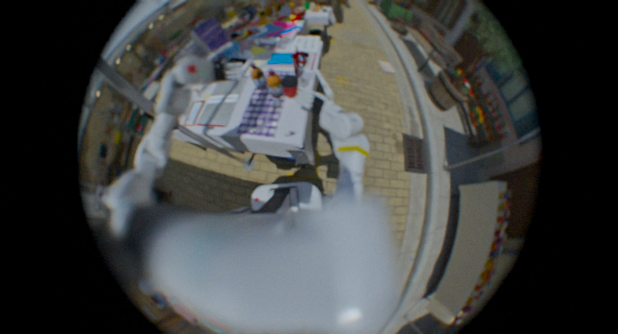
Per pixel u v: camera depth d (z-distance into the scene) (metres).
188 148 1.429
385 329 0.528
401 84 1.696
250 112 0.675
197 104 0.708
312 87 0.723
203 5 1.957
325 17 1.103
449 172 1.183
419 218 1.167
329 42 1.974
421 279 0.805
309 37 0.892
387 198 1.253
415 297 0.707
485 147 1.086
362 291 0.058
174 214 0.079
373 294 0.055
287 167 1.355
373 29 2.311
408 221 1.167
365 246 0.080
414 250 1.052
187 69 0.198
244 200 1.264
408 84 1.704
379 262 0.073
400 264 1.017
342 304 0.053
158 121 0.209
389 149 1.397
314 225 0.100
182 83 0.212
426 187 1.260
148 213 0.063
